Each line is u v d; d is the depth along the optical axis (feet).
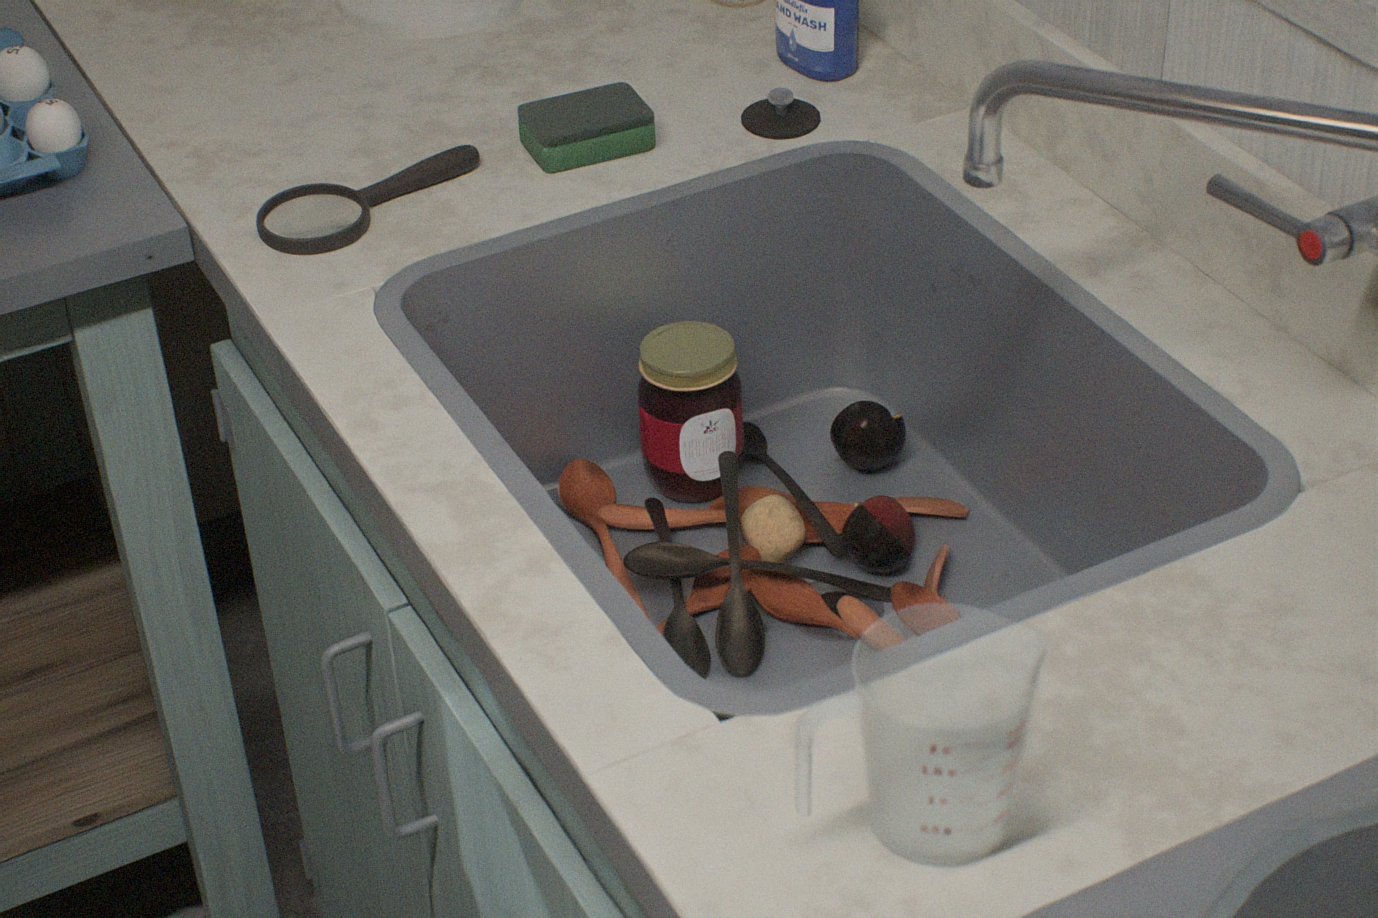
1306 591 4.335
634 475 5.860
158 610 6.326
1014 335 5.404
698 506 5.748
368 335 5.147
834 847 3.844
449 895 5.336
